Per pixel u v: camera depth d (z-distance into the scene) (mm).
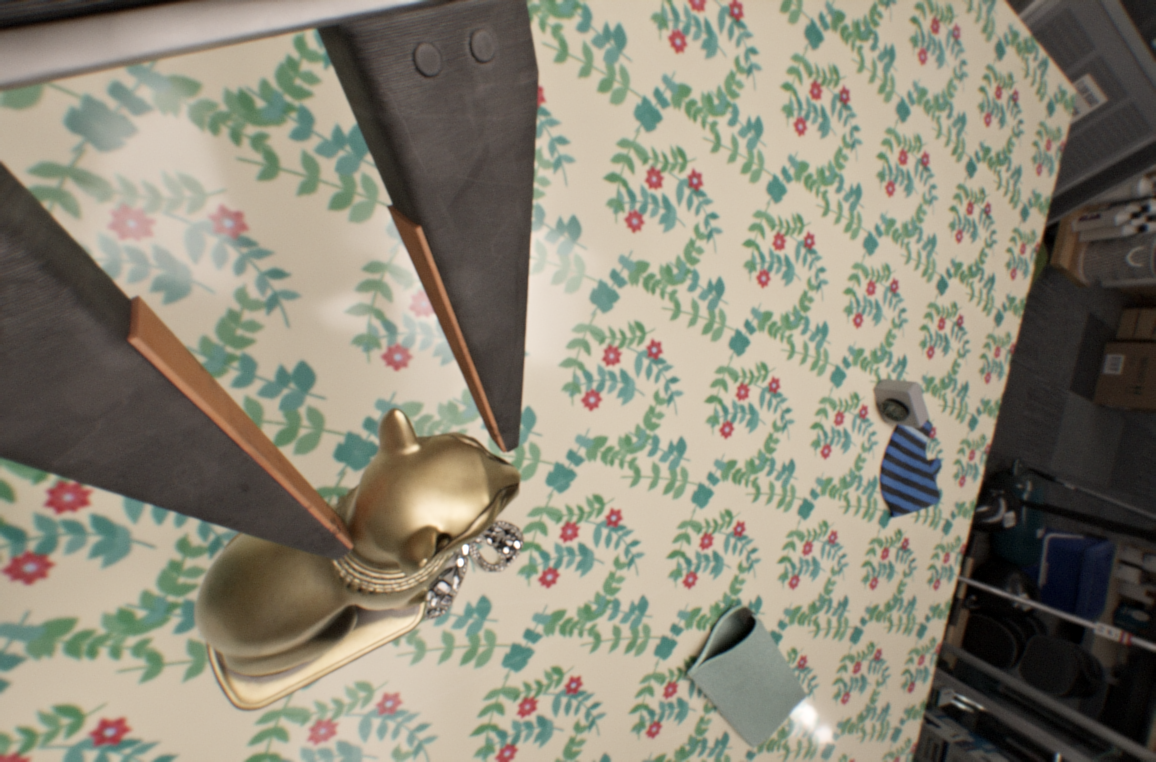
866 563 573
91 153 236
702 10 383
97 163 238
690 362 419
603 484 393
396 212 95
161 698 275
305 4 67
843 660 575
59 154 231
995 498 2215
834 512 534
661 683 447
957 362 612
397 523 111
